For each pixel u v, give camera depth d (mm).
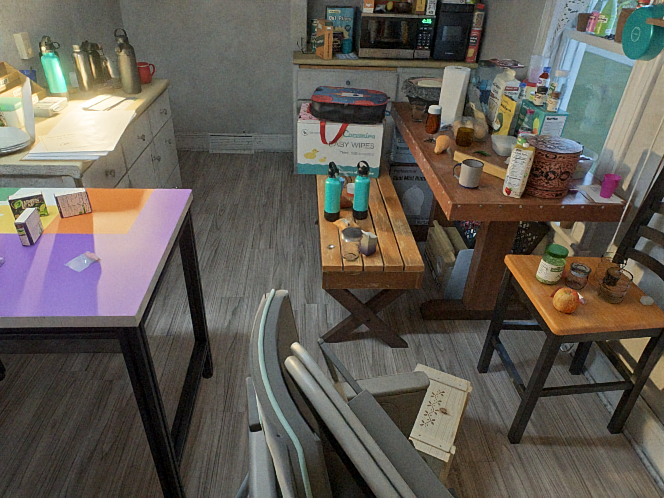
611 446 1781
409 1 3286
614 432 1824
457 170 1975
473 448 1753
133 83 2351
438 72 3393
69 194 1348
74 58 2299
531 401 1641
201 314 1795
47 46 2078
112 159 1917
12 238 1270
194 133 4139
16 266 1162
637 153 1808
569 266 1724
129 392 1916
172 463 1365
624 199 1788
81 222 1356
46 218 1368
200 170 3851
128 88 2357
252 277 2619
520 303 2396
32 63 2417
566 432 1827
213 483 1603
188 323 2280
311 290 2537
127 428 1774
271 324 672
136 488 1579
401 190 3021
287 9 3645
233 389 1948
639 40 1686
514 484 1638
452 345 2215
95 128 1873
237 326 2274
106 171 1855
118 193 1522
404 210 3103
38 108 2000
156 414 1224
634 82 1800
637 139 1809
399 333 2273
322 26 3189
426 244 2821
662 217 1682
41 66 2501
